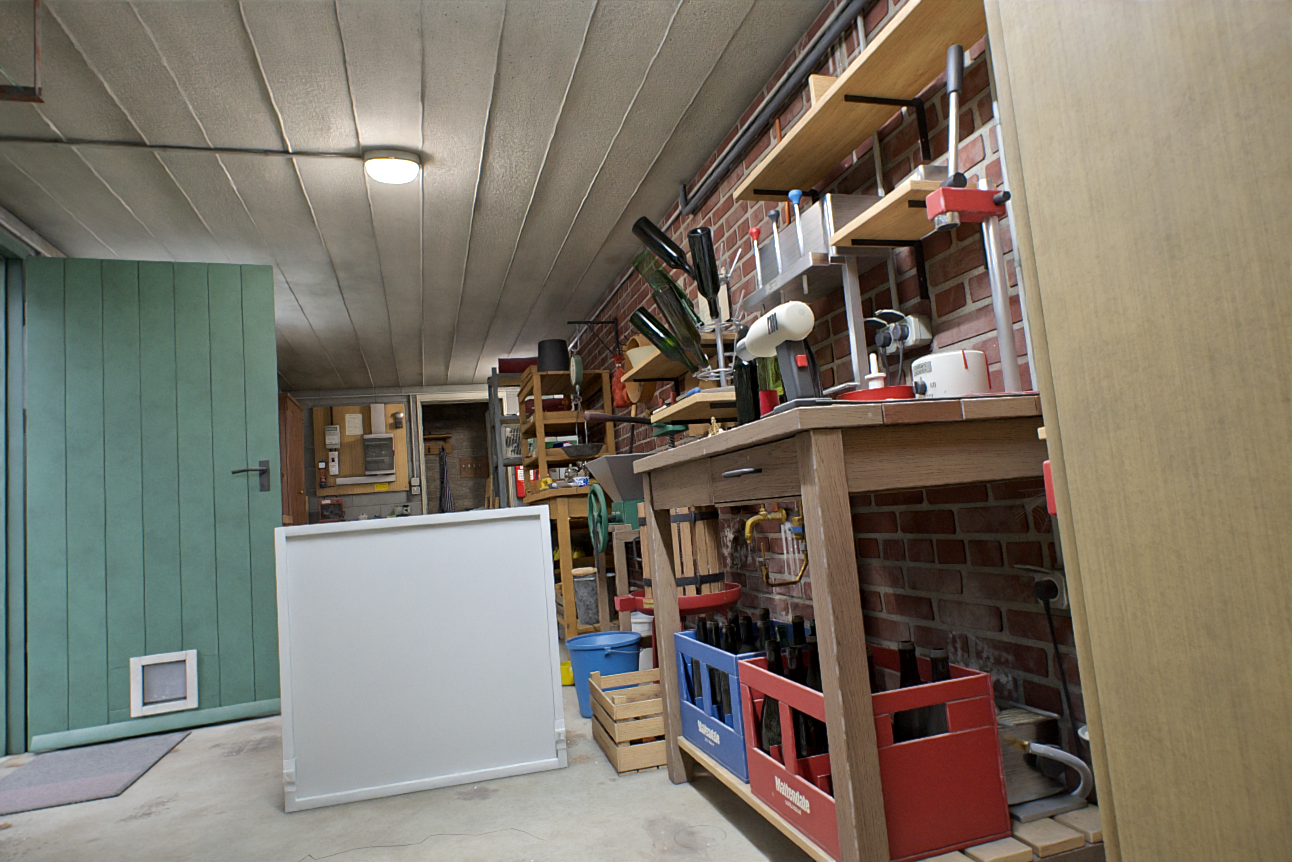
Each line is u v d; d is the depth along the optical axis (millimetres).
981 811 1253
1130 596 624
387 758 2094
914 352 1896
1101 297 635
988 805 1258
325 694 2079
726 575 3169
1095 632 659
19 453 3003
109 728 2945
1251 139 516
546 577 2229
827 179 2240
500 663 2189
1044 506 1526
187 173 2856
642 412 4216
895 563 2027
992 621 1685
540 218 3587
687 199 3303
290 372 6377
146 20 2024
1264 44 505
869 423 1208
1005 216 1584
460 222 3543
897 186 1636
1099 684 658
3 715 2875
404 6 2056
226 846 1820
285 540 2093
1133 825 633
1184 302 567
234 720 3136
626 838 1668
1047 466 1015
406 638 2142
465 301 4801
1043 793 1371
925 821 1222
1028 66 695
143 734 3031
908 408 1232
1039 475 1317
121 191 2962
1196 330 559
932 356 1522
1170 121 569
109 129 2526
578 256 4145
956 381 1496
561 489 3533
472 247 3882
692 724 1897
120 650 2998
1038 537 1550
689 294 3402
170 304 3216
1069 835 1251
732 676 1641
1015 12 706
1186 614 579
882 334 1895
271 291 3368
